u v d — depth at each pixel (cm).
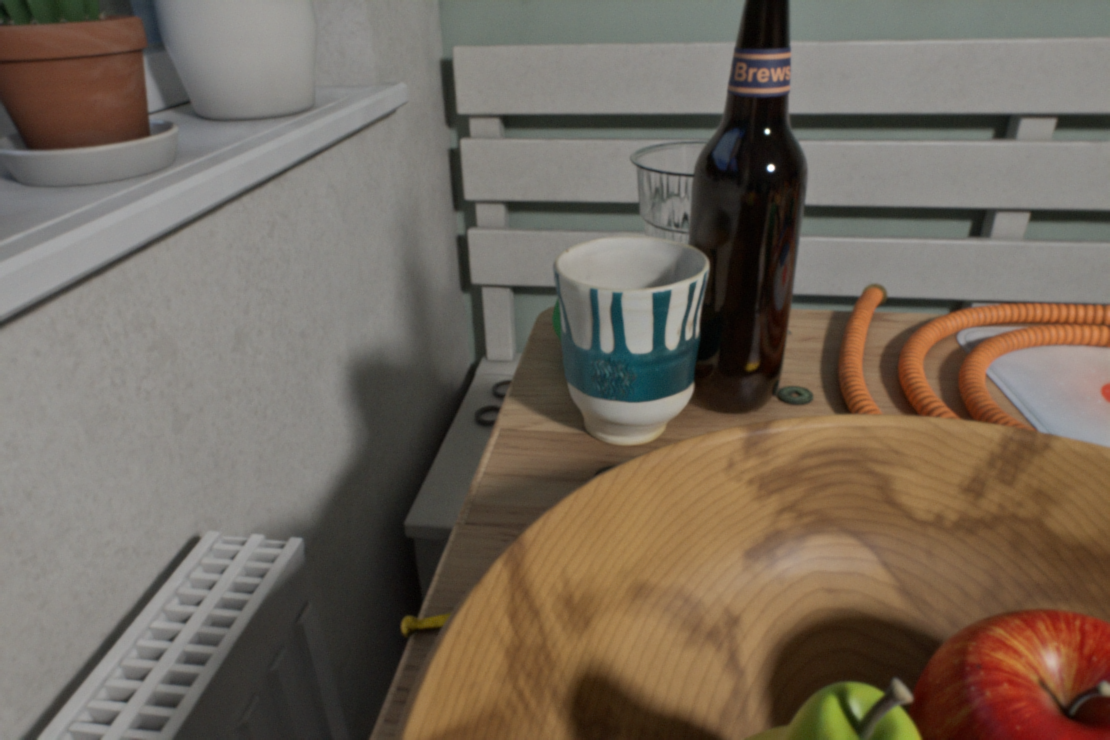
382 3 76.4
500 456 41.0
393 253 82.8
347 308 71.4
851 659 26.2
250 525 55.9
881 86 86.2
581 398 40.5
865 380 47.3
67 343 37.8
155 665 36.7
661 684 24.4
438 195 98.2
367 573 79.7
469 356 118.2
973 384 43.8
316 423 66.0
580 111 92.4
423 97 90.4
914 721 21.2
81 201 39.6
